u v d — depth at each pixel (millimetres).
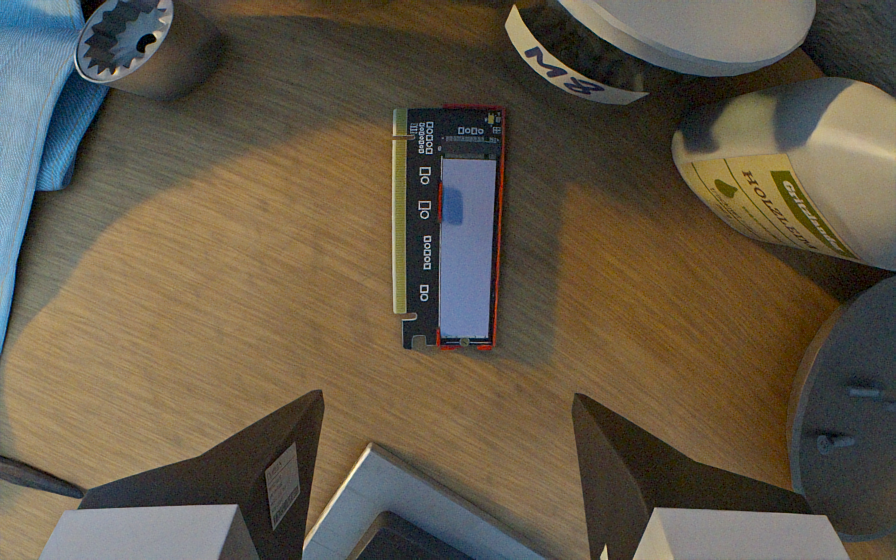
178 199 150
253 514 83
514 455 239
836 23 98
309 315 190
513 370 214
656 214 176
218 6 100
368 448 221
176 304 176
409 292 187
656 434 239
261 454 92
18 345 167
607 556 106
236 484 82
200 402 204
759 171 116
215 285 175
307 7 110
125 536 70
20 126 91
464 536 253
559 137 156
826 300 200
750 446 247
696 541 77
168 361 190
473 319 195
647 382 223
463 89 141
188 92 122
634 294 197
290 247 172
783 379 225
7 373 173
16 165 104
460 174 159
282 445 97
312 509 245
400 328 198
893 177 77
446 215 169
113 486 81
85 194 137
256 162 148
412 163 156
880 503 258
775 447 249
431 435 229
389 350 203
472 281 186
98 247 153
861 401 225
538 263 187
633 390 225
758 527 80
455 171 158
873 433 237
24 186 113
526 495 253
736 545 77
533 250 184
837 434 236
